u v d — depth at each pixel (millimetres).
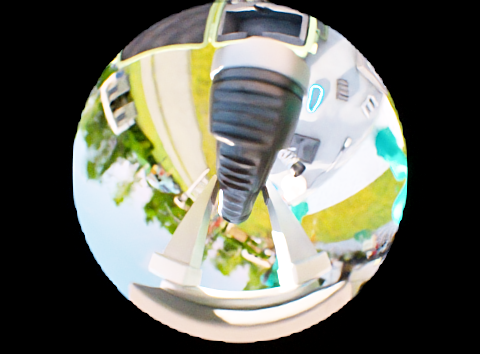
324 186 481
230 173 57
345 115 122
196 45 80
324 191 502
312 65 93
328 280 1156
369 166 198
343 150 173
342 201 789
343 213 855
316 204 617
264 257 5813
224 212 95
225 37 74
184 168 3556
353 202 663
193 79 781
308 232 1815
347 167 312
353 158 264
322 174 274
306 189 359
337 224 1054
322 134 200
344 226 957
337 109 129
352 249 1105
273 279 343
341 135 160
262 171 55
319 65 81
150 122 2748
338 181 393
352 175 306
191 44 71
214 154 1677
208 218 62
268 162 53
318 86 121
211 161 1908
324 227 1336
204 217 55
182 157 2820
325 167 252
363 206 540
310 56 76
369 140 152
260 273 4806
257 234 5107
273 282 325
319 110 165
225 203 86
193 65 627
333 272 1288
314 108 166
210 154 1750
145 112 2388
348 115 115
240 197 74
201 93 911
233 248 26845
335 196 459
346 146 159
